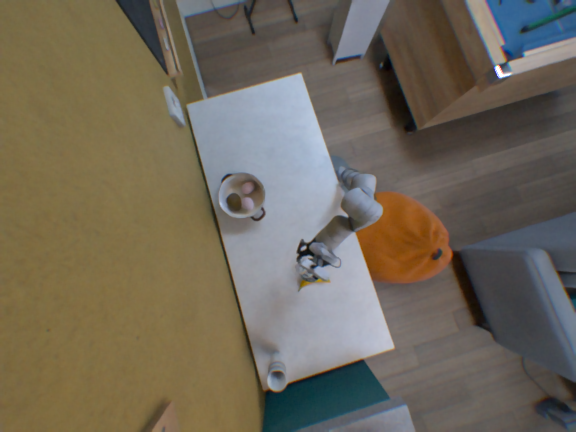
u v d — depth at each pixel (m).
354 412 0.735
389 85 1.821
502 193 1.717
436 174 1.734
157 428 0.304
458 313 1.613
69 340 0.241
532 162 1.746
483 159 1.748
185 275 0.548
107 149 0.397
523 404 1.544
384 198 1.475
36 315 0.218
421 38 1.282
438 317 1.610
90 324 0.270
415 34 1.313
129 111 0.516
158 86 0.763
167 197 0.577
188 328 0.489
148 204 0.477
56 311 0.237
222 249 0.952
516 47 0.999
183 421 0.384
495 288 1.317
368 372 0.897
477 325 1.597
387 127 1.779
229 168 0.974
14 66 0.272
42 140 0.279
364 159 1.748
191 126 1.054
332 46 1.787
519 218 1.694
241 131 0.994
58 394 0.217
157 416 0.321
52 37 0.348
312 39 1.869
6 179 0.227
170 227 0.545
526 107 1.799
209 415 0.470
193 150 0.963
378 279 1.395
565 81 1.427
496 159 1.748
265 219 0.948
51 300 0.235
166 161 0.640
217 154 0.982
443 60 1.191
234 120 1.000
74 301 0.259
